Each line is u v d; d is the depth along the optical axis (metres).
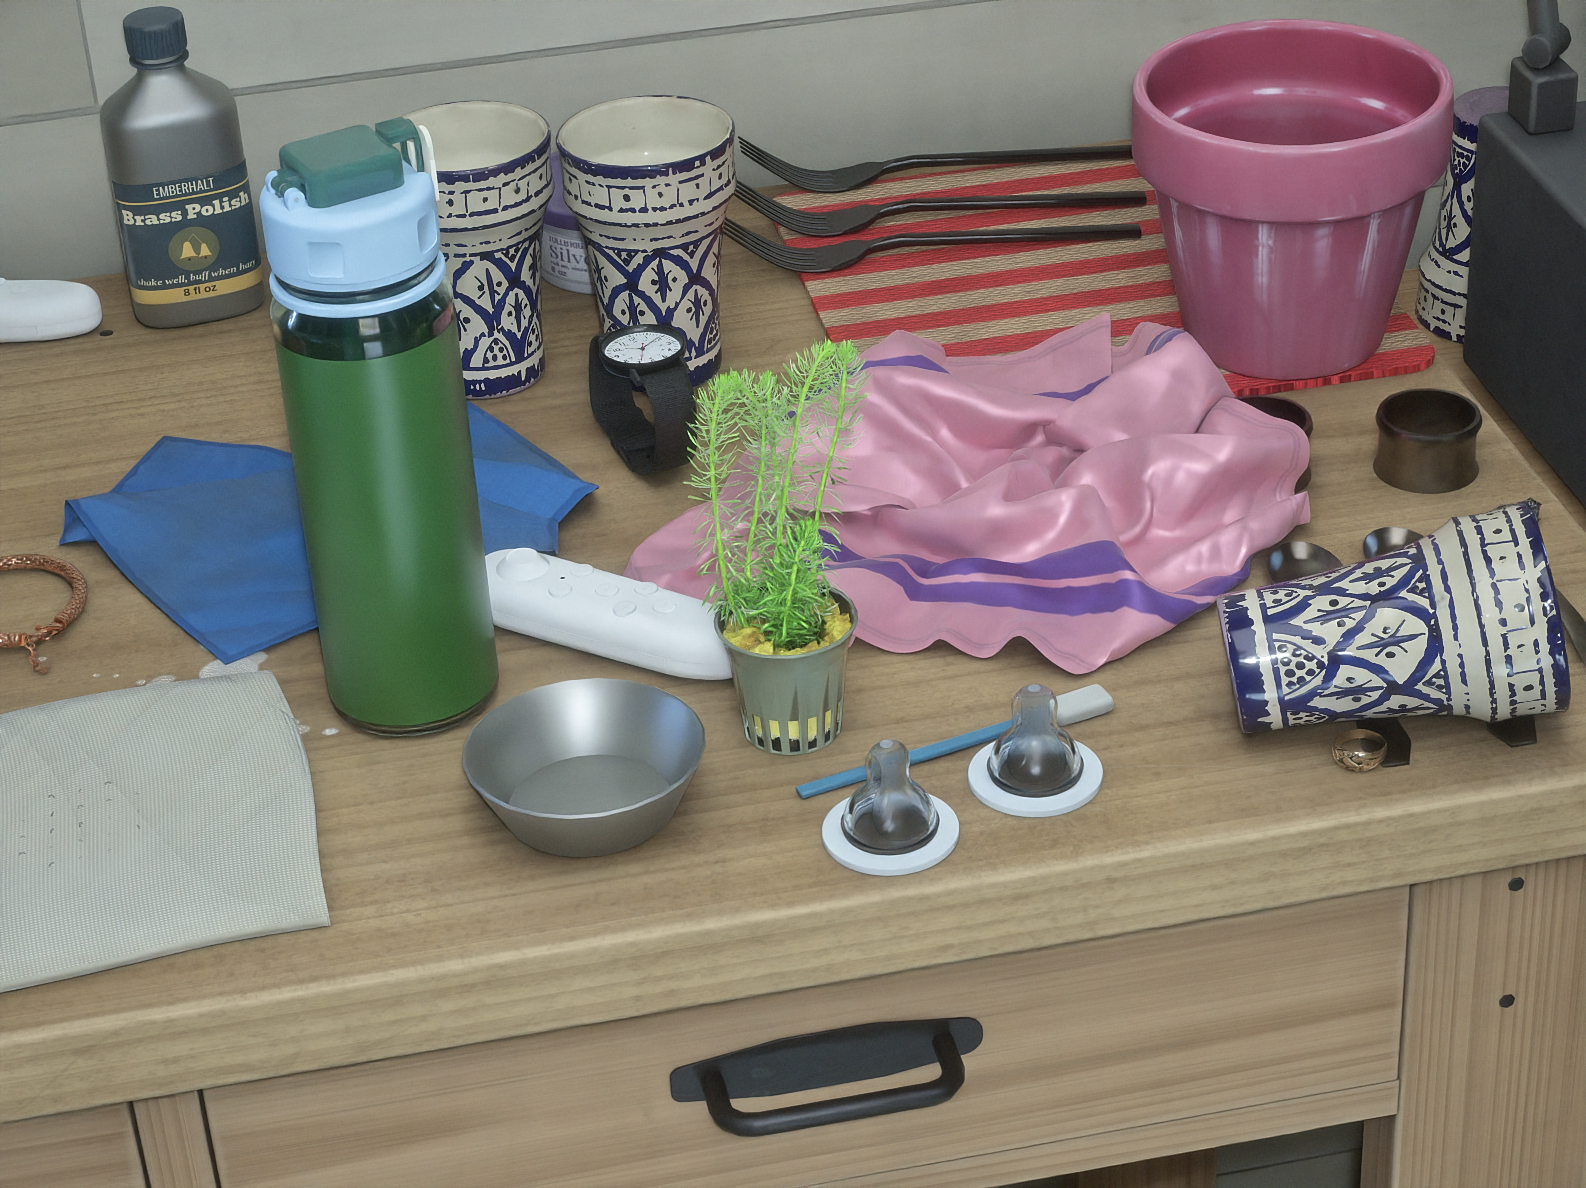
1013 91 1.665
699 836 1.166
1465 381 1.634
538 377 1.470
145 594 1.327
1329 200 1.351
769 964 1.137
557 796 1.187
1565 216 1.466
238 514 1.367
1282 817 1.158
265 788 1.197
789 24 1.623
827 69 1.638
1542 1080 1.301
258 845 1.167
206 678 1.264
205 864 1.159
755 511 1.183
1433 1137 1.305
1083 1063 1.243
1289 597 1.178
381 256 1.124
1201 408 1.353
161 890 1.146
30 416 1.470
